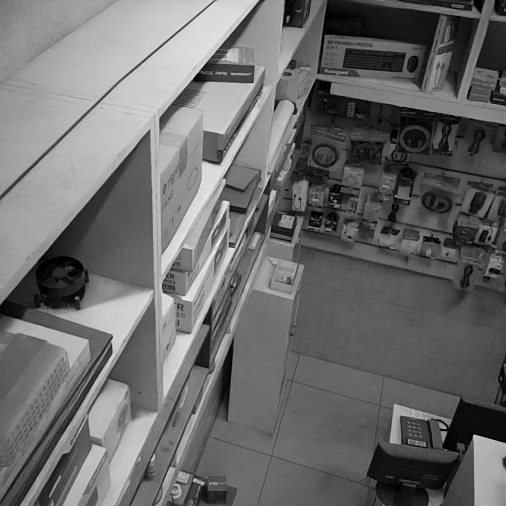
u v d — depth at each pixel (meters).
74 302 1.167
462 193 3.413
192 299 1.576
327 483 3.747
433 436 3.068
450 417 4.156
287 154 2.771
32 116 0.989
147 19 1.355
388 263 3.820
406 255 3.745
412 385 4.355
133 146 0.956
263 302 3.377
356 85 2.944
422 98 2.882
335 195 3.566
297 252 3.930
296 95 2.678
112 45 1.231
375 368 4.388
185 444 2.498
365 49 2.897
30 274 1.241
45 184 0.840
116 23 1.328
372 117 3.233
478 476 2.196
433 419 3.225
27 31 1.137
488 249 3.527
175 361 1.566
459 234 3.440
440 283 3.821
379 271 3.912
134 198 1.107
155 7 1.418
